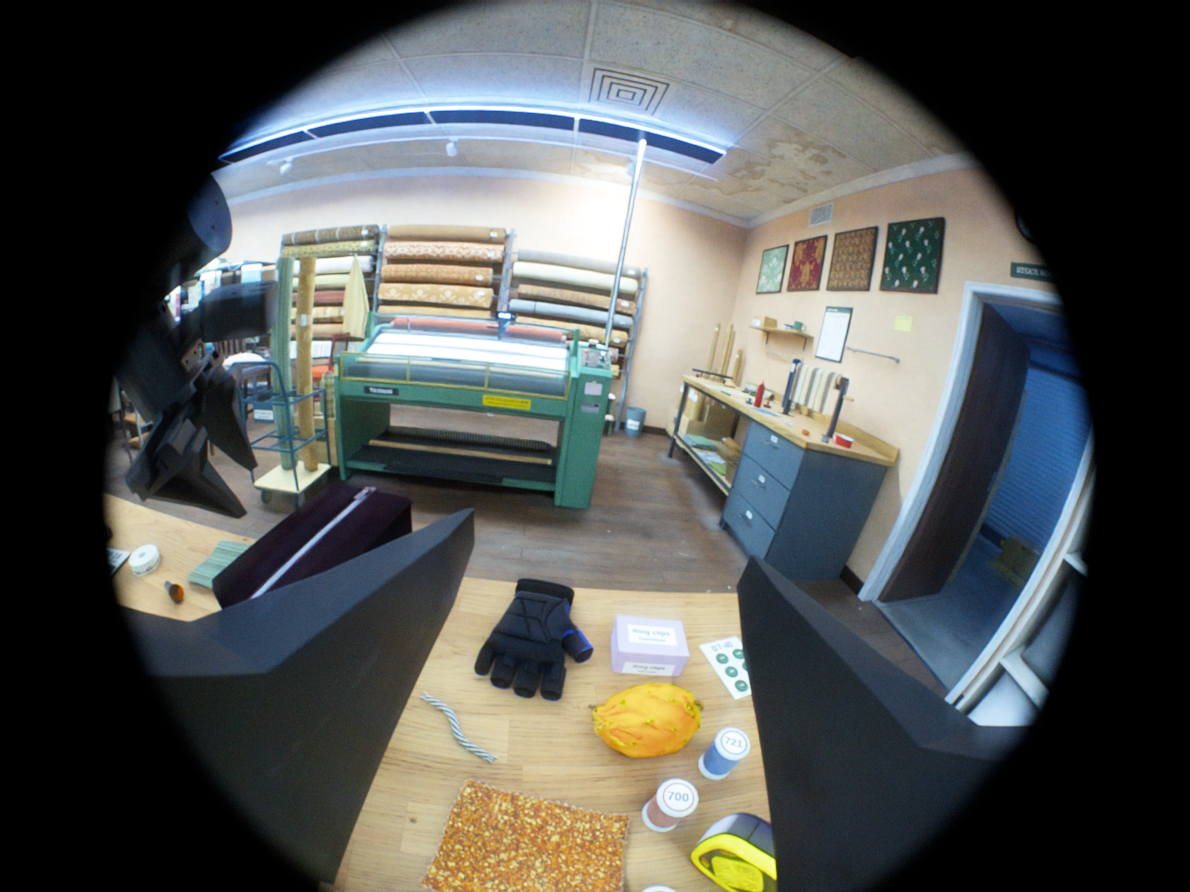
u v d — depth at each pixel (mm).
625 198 3625
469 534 79
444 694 298
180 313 2808
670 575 2066
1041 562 864
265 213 2916
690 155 2358
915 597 2084
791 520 1979
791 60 952
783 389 3221
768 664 65
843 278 2322
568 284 3995
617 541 2315
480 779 230
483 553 1958
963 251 1227
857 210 2052
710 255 3986
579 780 246
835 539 2092
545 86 1659
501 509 2428
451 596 72
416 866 149
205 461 148
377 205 3267
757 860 141
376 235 3348
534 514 2446
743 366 4009
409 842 165
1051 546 823
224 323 128
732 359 4285
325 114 1558
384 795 192
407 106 1753
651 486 3220
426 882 135
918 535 1797
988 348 1331
